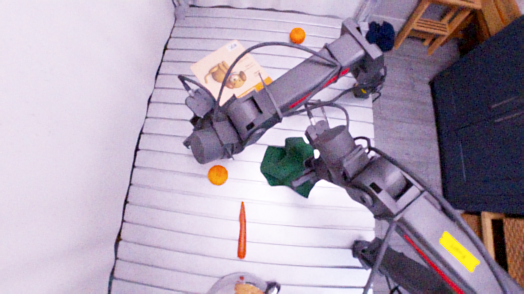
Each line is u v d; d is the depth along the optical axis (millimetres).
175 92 692
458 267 192
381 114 1473
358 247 538
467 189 1097
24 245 309
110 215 534
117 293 526
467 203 1068
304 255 564
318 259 561
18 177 296
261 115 330
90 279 461
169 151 638
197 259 557
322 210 597
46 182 345
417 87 1542
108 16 451
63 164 383
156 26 666
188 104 377
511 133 892
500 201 902
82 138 430
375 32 1566
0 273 273
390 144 1414
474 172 1073
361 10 722
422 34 1556
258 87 692
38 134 329
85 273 443
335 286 551
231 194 607
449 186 1231
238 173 624
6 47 260
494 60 999
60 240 379
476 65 1102
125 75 548
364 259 458
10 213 287
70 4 349
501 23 1107
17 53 275
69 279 399
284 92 329
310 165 447
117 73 517
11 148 287
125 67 536
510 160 885
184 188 610
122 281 535
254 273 550
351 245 571
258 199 605
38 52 307
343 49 308
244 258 544
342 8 748
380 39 1610
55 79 344
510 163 884
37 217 333
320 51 318
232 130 376
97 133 474
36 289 330
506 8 1074
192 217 588
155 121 664
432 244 208
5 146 279
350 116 675
